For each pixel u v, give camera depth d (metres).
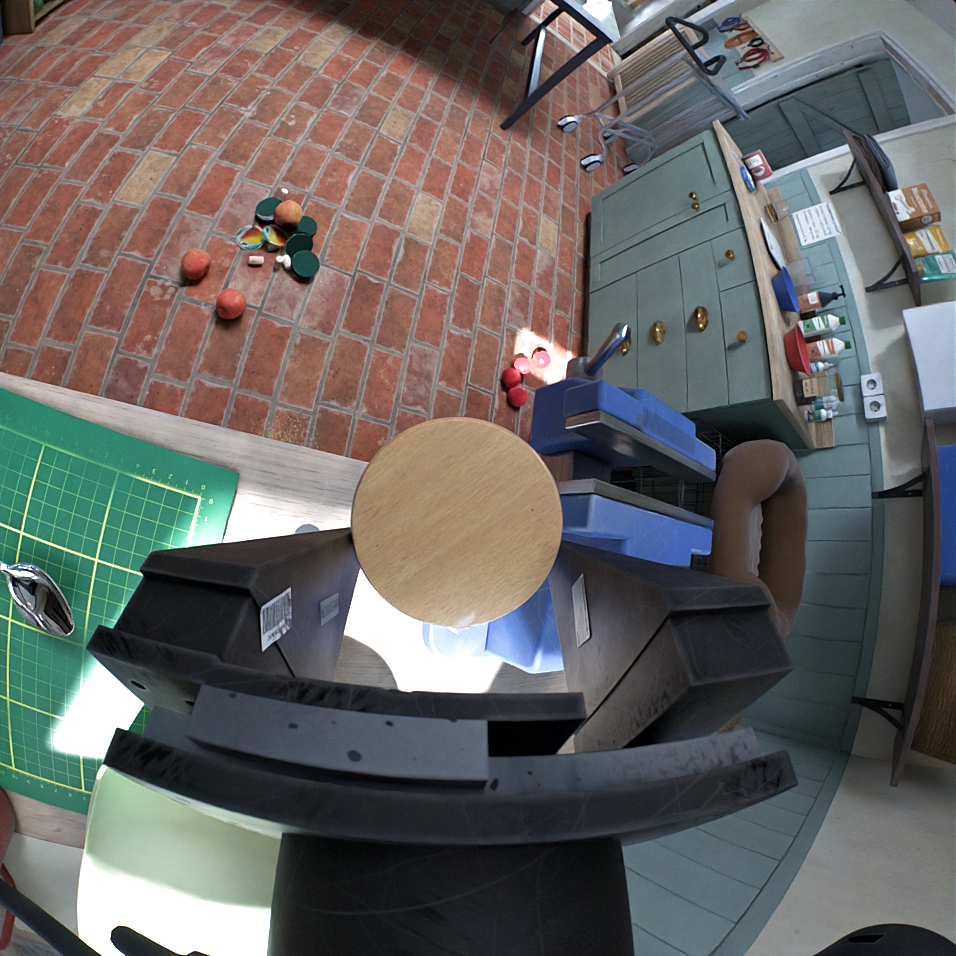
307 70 1.009
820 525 1.120
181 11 0.647
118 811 0.102
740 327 1.037
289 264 1.008
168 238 0.820
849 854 0.386
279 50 0.932
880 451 0.967
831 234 1.119
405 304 1.245
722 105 1.599
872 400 0.978
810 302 1.135
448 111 1.382
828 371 1.155
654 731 0.070
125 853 0.083
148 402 0.817
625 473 1.787
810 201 1.189
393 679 0.257
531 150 1.660
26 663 0.124
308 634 0.091
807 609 1.096
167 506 0.184
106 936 0.052
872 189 0.855
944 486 0.599
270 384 1.004
